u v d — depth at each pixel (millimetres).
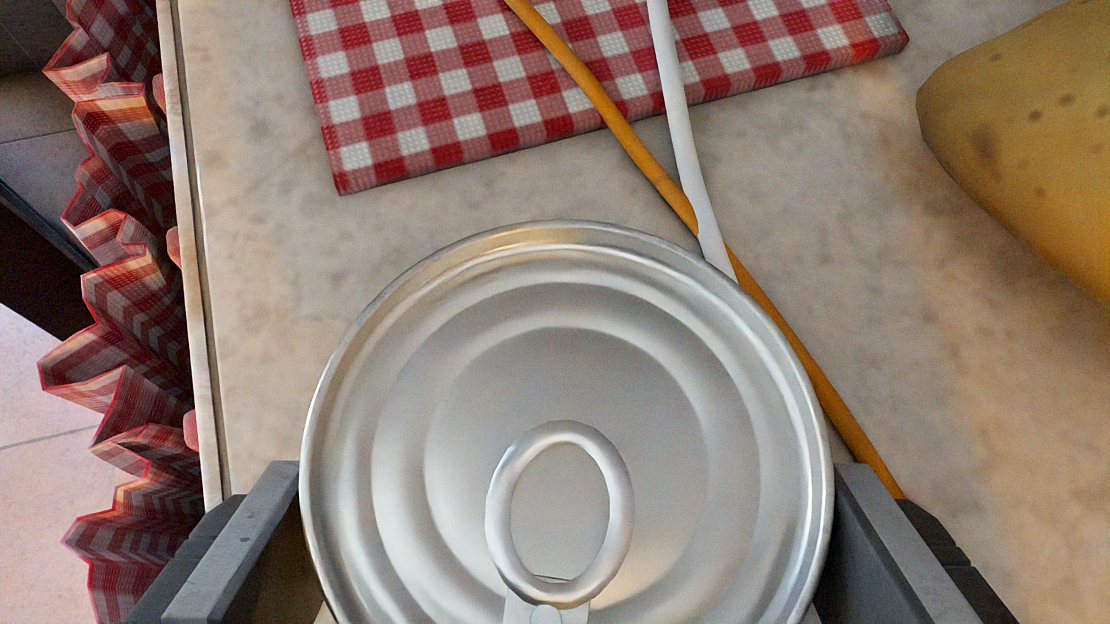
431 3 178
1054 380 152
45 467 978
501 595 105
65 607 918
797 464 113
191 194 165
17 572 931
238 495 115
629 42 175
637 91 170
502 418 114
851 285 159
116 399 193
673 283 123
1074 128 128
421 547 107
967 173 146
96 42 253
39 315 503
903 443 147
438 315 120
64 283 504
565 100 169
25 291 482
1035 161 133
